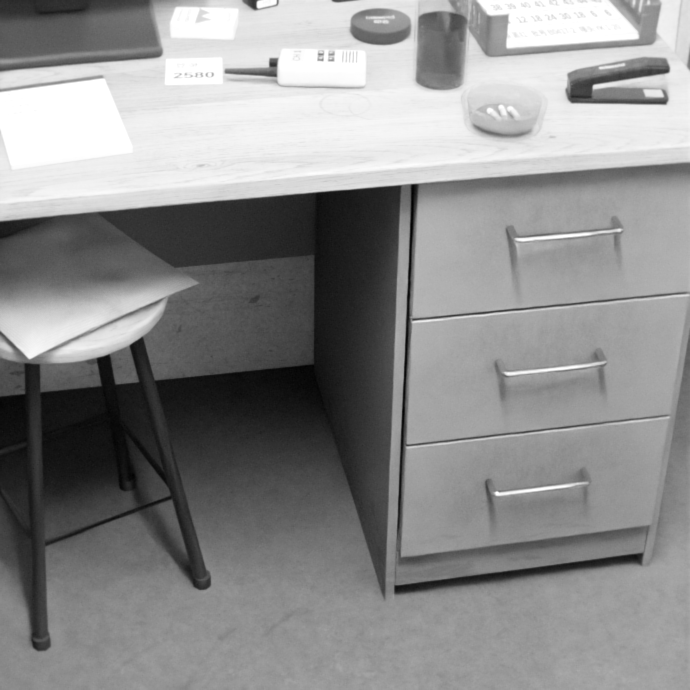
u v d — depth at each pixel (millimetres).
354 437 2608
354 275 2465
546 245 2154
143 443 2790
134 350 2277
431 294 2163
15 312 2161
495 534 2432
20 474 2718
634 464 2407
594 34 2317
